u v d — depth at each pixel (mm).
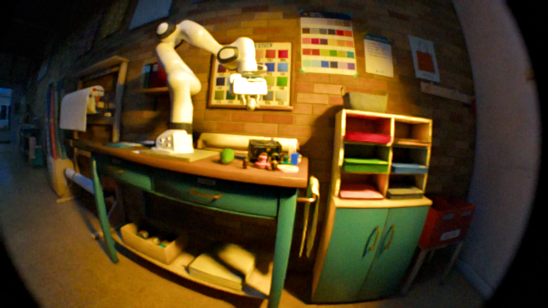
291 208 689
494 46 518
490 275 334
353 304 843
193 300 885
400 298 749
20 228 567
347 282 838
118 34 1652
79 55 1861
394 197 845
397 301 731
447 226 709
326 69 1222
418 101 1082
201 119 1413
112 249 987
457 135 991
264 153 850
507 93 483
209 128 1401
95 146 890
